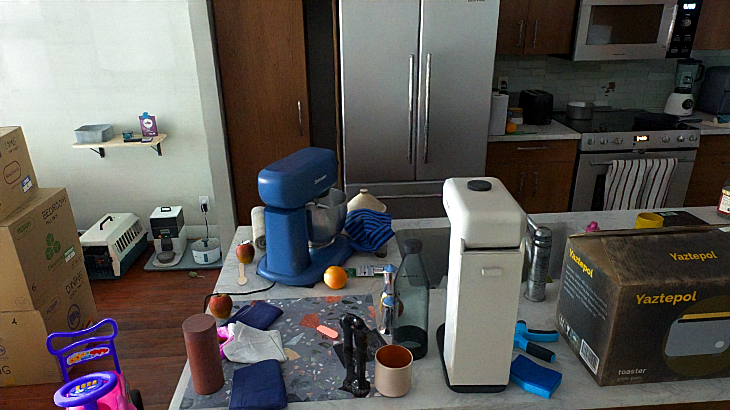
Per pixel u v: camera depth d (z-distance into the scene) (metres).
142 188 3.644
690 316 1.017
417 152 2.857
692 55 3.556
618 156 3.103
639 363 1.055
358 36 2.589
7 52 3.230
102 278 3.285
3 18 3.153
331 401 1.044
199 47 2.645
